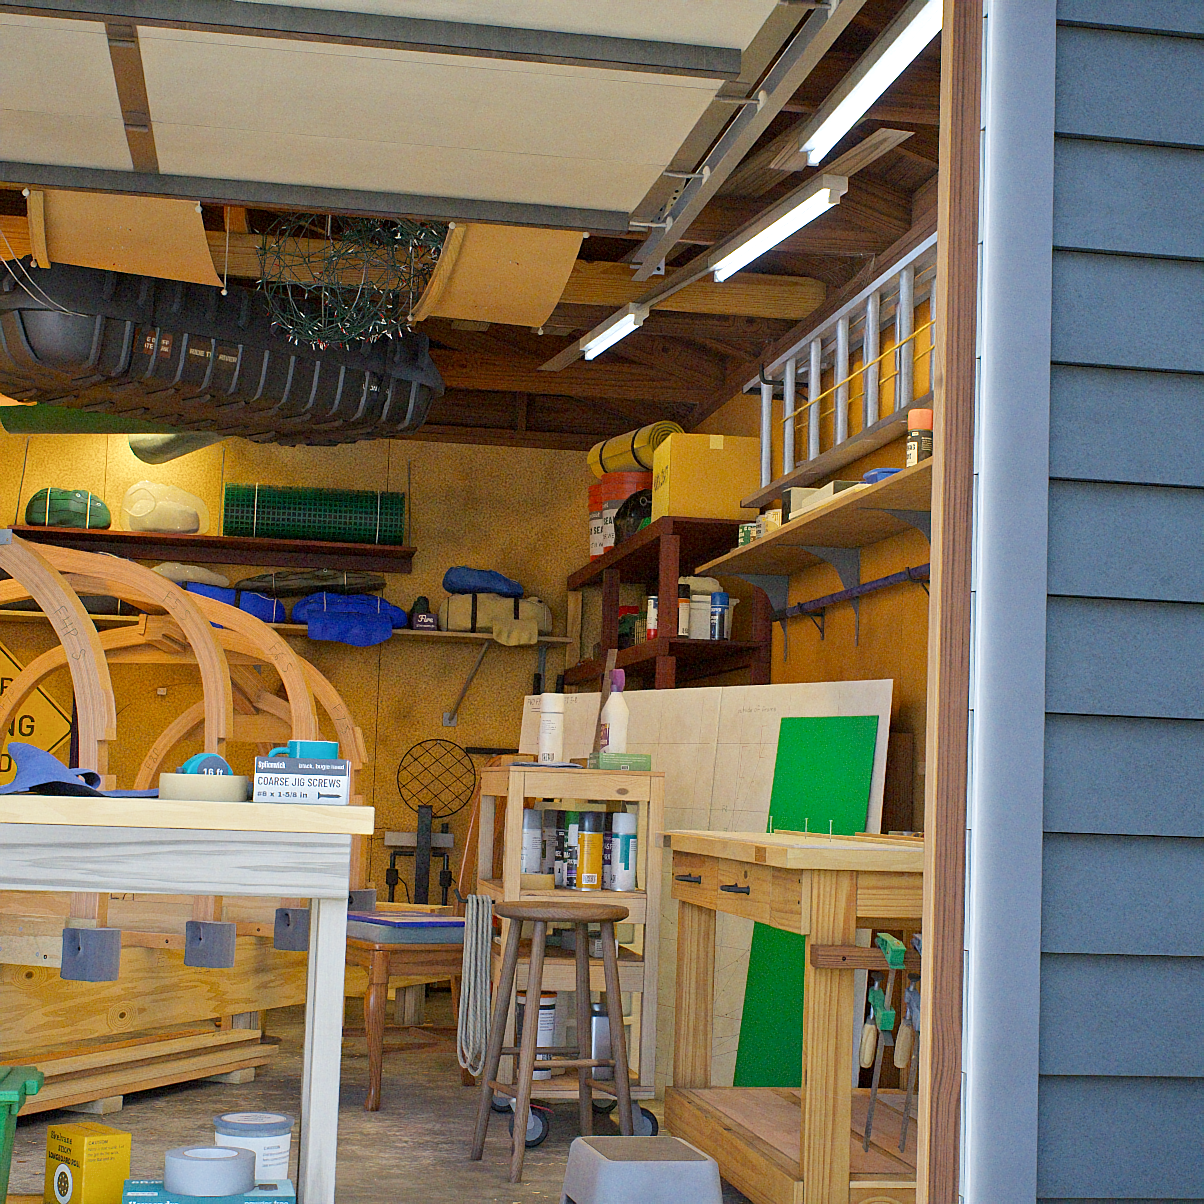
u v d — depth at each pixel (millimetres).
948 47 2876
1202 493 2733
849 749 5580
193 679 9018
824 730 5694
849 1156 3919
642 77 4186
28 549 5436
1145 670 2690
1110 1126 2636
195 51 4129
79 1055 5684
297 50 4103
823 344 6419
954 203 2816
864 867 3938
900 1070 5207
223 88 4344
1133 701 2679
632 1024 6100
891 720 5797
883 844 4279
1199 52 2783
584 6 3819
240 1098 5845
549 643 9006
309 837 2847
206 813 2827
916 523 5348
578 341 7461
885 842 4295
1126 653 2690
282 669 6574
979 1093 2587
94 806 2803
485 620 8926
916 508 5301
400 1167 4877
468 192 5080
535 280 5845
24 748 2893
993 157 2692
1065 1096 2633
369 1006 5703
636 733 6540
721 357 8489
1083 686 2672
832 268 6675
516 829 5228
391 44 3910
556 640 8913
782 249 6115
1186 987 2670
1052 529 2688
